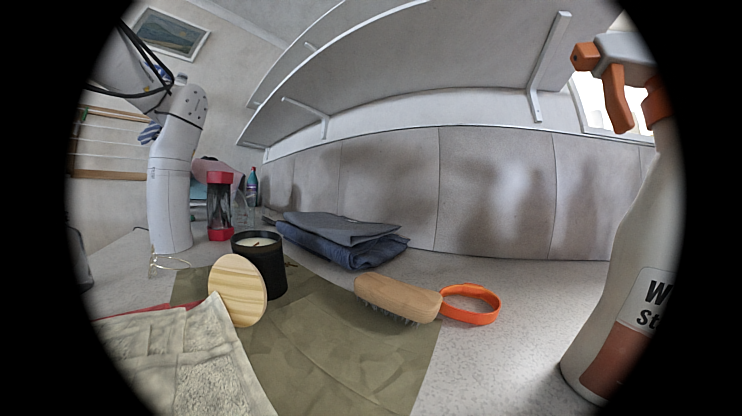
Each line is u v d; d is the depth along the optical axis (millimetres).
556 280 110
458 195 310
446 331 98
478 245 280
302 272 203
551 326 51
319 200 540
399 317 127
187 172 143
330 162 513
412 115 373
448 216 321
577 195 141
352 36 179
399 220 383
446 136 321
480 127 275
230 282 81
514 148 234
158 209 86
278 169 749
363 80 329
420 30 154
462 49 172
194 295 68
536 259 199
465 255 297
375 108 434
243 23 403
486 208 275
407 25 147
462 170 305
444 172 327
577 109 117
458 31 134
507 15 68
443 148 326
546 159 188
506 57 145
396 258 299
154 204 80
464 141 299
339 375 55
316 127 585
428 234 344
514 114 229
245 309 75
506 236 245
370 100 434
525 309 89
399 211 383
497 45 129
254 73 693
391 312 128
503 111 245
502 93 238
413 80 313
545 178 193
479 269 220
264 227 409
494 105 255
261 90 608
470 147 292
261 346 59
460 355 66
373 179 423
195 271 101
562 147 159
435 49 193
